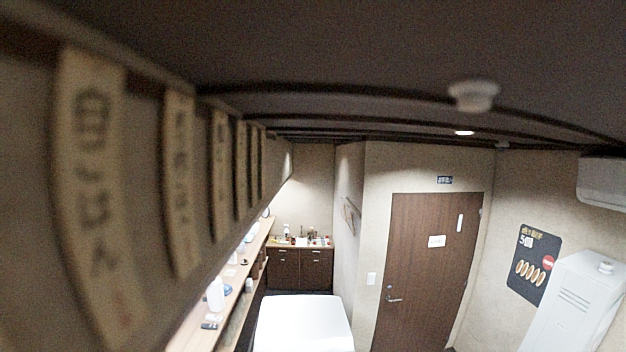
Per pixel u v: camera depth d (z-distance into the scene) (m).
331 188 3.595
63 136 0.129
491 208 1.734
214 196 0.514
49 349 0.080
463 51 0.232
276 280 3.278
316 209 3.619
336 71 0.360
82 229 0.151
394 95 0.440
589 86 0.199
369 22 0.202
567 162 0.957
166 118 0.307
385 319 1.808
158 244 0.310
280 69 0.355
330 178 3.580
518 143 1.307
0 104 0.065
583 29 0.101
